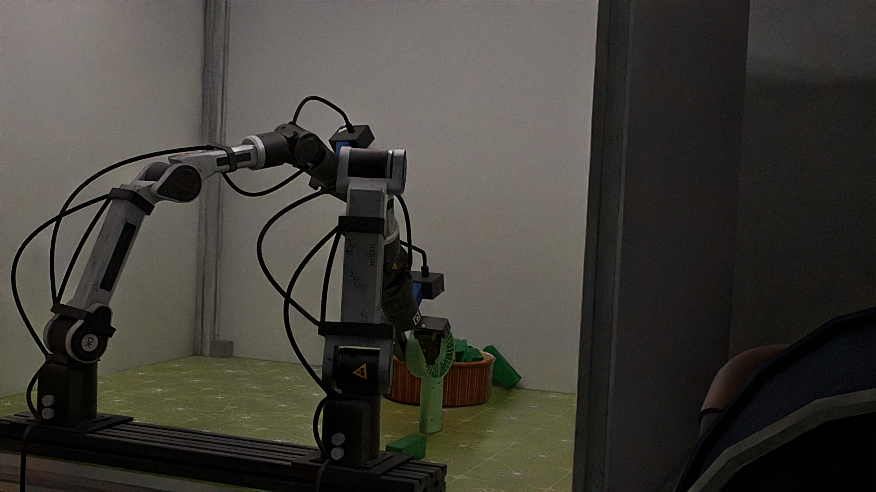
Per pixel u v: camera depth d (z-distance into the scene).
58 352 1.859
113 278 1.886
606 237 1.506
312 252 1.679
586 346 1.520
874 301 2.763
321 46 2.760
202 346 2.864
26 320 1.919
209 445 1.781
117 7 2.508
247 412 2.232
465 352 2.412
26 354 2.318
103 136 2.493
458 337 2.670
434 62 2.665
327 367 1.684
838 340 0.581
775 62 2.815
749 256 2.852
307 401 2.363
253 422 2.148
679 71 1.777
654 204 1.671
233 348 2.871
